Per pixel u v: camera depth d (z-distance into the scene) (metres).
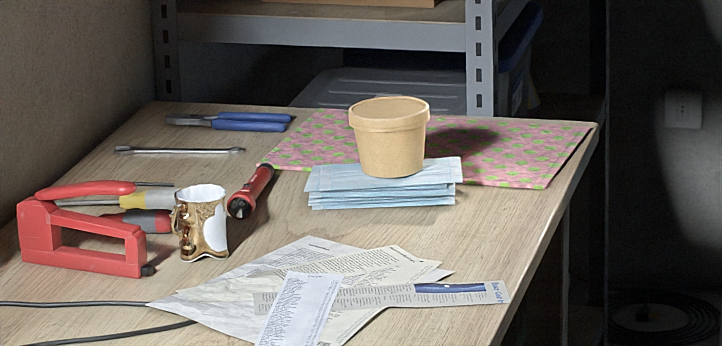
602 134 4.205
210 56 3.389
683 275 4.649
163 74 3.137
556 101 4.141
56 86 2.785
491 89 3.020
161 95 3.149
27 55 2.688
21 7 2.662
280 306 2.343
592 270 4.305
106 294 2.401
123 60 3.017
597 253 4.290
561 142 2.847
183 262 2.487
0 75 2.612
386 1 3.100
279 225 2.594
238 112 2.983
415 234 2.552
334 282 2.410
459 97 3.357
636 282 4.681
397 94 3.363
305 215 2.625
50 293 2.408
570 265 4.706
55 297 2.397
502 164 2.770
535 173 2.733
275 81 3.743
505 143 2.850
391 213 2.622
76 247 2.543
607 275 4.300
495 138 2.871
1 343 2.279
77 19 2.842
